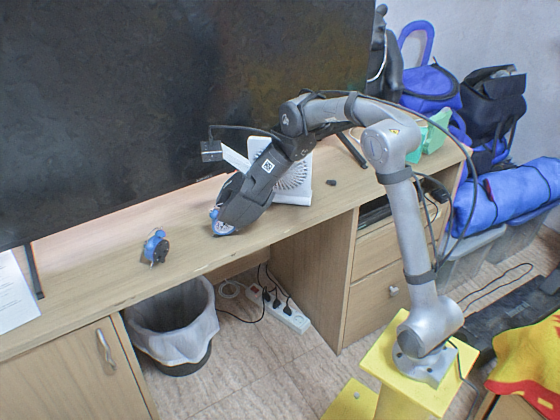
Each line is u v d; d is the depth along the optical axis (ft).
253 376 5.434
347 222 4.273
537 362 3.896
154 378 5.430
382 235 4.589
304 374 5.445
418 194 4.738
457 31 6.156
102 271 3.409
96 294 3.254
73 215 3.407
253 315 6.064
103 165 3.308
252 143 3.607
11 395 3.231
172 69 3.175
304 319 5.850
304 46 3.626
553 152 6.393
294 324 5.836
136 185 3.542
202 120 3.523
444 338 2.772
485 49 6.669
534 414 4.161
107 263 3.466
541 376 3.894
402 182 2.451
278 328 5.913
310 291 5.594
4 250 3.281
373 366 3.012
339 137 4.390
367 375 5.426
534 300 5.639
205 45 3.201
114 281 3.338
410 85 5.377
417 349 2.703
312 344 5.737
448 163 4.397
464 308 6.106
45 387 3.358
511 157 6.745
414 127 2.398
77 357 3.356
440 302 2.775
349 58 3.929
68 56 2.792
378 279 5.056
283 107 2.933
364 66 4.067
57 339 3.162
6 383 3.146
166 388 5.338
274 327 5.925
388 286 5.273
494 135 6.411
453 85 5.477
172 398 5.249
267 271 6.614
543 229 6.932
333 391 5.287
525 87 6.196
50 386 3.378
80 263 3.469
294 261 5.693
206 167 3.791
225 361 5.581
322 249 4.914
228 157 3.245
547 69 6.060
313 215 3.828
